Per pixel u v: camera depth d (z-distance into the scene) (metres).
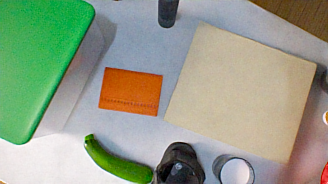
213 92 0.611
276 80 0.623
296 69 0.630
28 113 0.444
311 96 0.658
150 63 0.646
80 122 0.620
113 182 0.607
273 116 0.613
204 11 0.670
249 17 0.674
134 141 0.621
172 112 0.602
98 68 0.637
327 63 0.671
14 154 0.603
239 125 0.606
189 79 0.613
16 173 0.598
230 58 0.624
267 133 0.608
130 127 0.624
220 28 0.634
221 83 0.615
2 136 0.435
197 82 0.612
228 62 0.622
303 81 0.628
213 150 0.629
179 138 0.628
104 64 0.639
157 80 0.630
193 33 0.661
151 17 0.660
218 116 0.606
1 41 0.456
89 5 0.470
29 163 0.602
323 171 0.622
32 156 0.604
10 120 0.441
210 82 0.614
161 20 0.616
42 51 0.458
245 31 0.669
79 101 0.625
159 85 0.629
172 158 0.552
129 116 0.627
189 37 0.659
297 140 0.643
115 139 0.619
